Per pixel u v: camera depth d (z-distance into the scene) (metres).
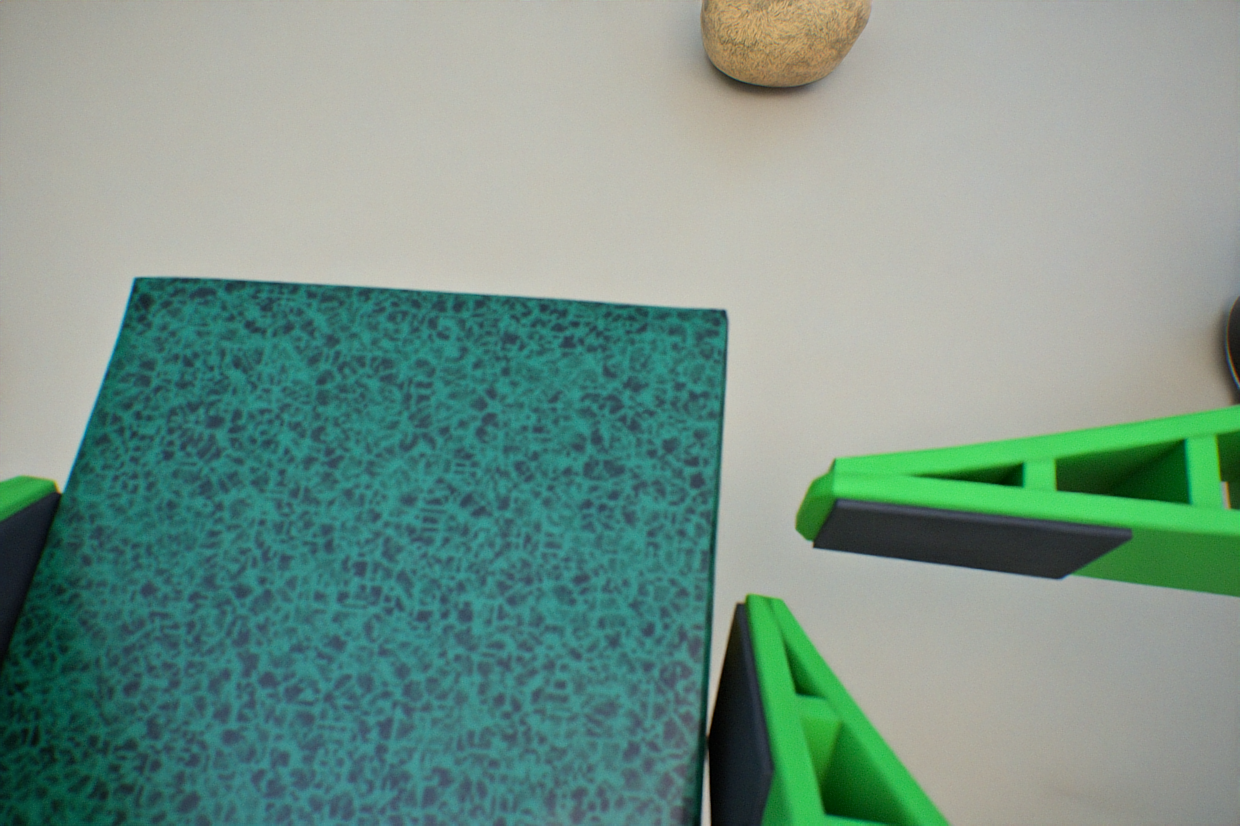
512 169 0.286
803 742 0.080
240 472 0.102
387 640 0.094
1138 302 0.304
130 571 0.099
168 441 0.104
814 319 0.282
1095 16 0.355
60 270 0.251
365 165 0.279
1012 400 0.282
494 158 0.287
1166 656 0.257
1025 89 0.334
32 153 0.263
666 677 0.092
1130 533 0.099
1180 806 0.242
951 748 0.238
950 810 0.232
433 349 0.107
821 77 0.304
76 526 0.101
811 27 0.278
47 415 0.235
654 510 0.099
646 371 0.105
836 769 0.084
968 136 0.321
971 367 0.284
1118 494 0.116
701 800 0.089
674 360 0.106
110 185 0.263
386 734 0.091
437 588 0.096
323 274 0.262
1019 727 0.243
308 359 0.108
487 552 0.098
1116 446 0.102
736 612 0.104
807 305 0.284
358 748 0.090
